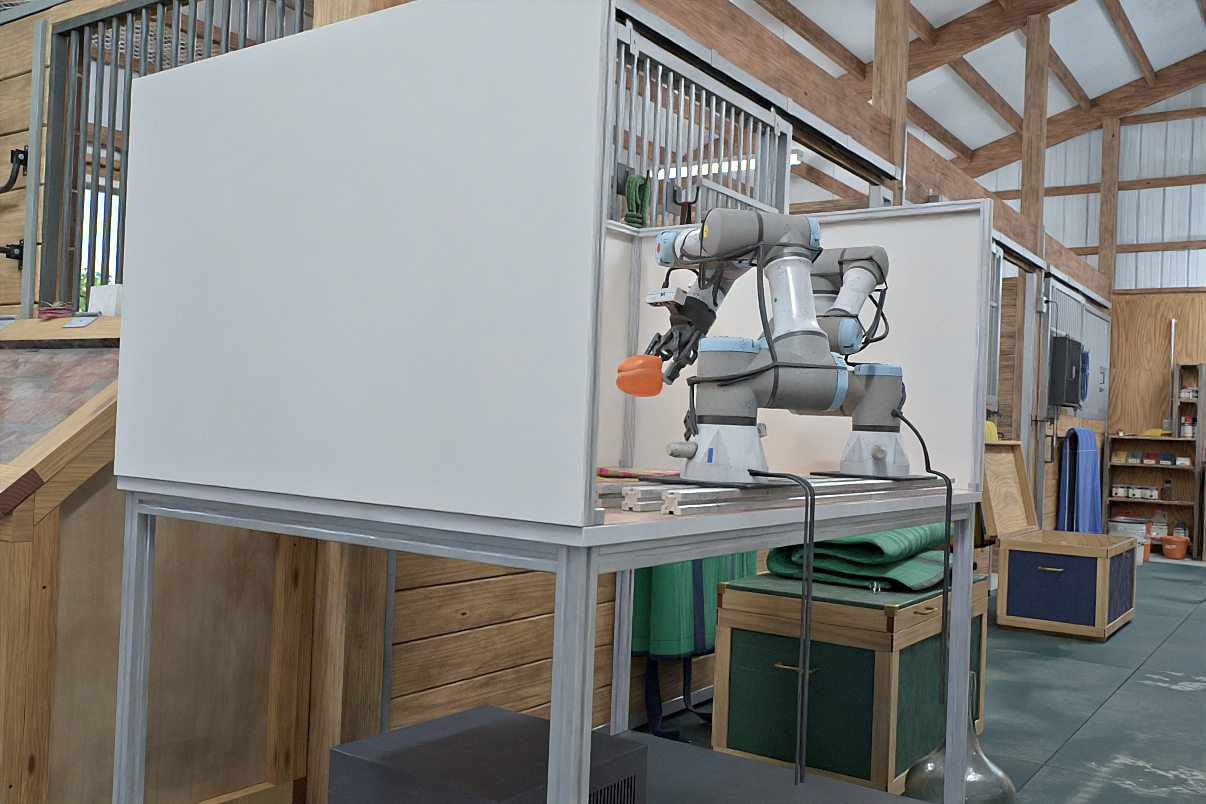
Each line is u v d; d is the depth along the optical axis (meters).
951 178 6.441
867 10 8.124
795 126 4.582
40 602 2.073
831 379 1.575
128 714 1.680
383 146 1.356
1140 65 9.975
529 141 1.215
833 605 2.994
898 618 2.923
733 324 2.668
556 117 1.193
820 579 3.272
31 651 2.061
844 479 1.898
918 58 8.716
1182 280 10.489
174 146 1.627
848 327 1.885
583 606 1.180
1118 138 10.734
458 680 2.932
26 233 3.457
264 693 2.558
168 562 2.340
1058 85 10.354
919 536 3.349
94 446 2.154
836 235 2.516
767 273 1.675
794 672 3.062
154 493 1.640
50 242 3.445
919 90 9.742
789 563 3.383
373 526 1.367
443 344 1.283
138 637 1.698
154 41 6.238
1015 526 6.347
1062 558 5.622
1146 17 9.334
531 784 1.679
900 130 5.612
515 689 3.135
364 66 1.382
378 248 1.355
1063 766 3.394
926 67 8.677
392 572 2.700
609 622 3.402
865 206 5.645
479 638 2.996
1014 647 5.307
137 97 1.692
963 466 2.325
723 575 3.595
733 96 3.974
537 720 2.039
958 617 2.285
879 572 3.200
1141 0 8.995
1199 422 9.961
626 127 9.128
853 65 8.755
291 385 1.447
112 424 2.180
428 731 1.939
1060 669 4.838
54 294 3.460
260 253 1.496
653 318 2.808
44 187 3.450
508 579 3.095
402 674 2.754
